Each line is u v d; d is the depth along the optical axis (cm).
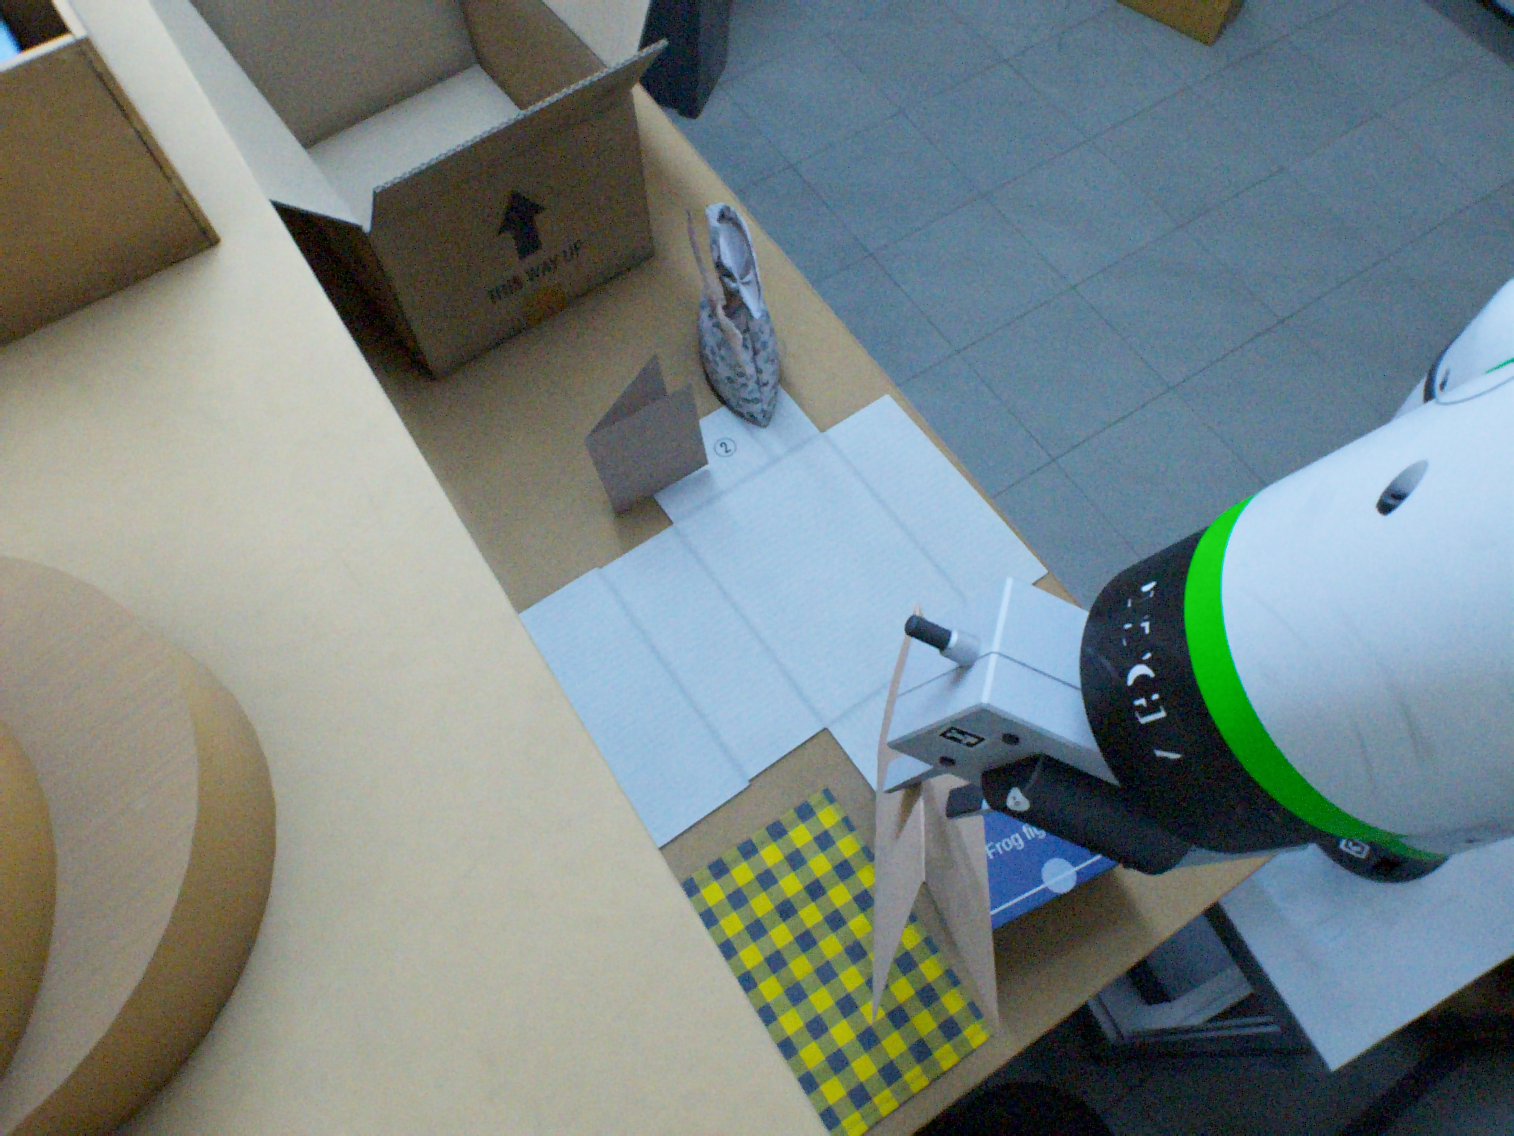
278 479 36.3
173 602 34.4
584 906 30.4
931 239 233.9
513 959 29.8
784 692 97.7
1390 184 240.2
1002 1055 85.1
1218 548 29.8
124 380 38.1
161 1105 28.3
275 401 37.7
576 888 30.6
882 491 106.5
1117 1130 160.9
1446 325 223.7
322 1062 28.7
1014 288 228.1
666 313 116.2
